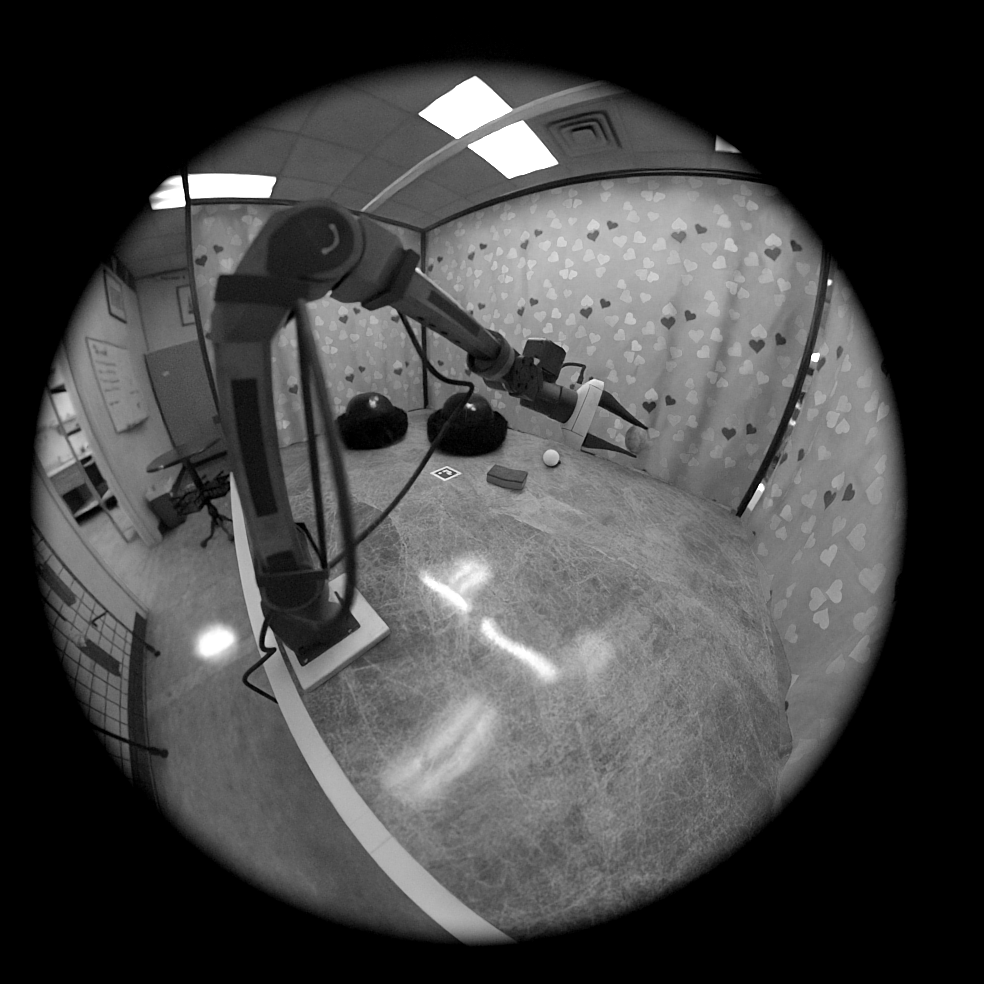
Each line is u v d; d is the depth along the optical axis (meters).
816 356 2.373
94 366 0.618
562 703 0.229
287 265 0.095
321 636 0.256
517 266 0.728
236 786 0.389
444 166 1.190
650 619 0.312
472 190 1.568
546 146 0.869
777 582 0.297
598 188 0.404
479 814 0.137
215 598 1.051
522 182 1.379
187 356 1.983
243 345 0.111
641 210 0.382
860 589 0.105
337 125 0.564
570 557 0.431
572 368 0.782
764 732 0.131
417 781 0.161
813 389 0.267
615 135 0.605
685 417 0.595
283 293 0.100
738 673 0.209
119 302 0.817
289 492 0.594
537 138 0.800
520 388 0.314
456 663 0.274
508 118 0.221
